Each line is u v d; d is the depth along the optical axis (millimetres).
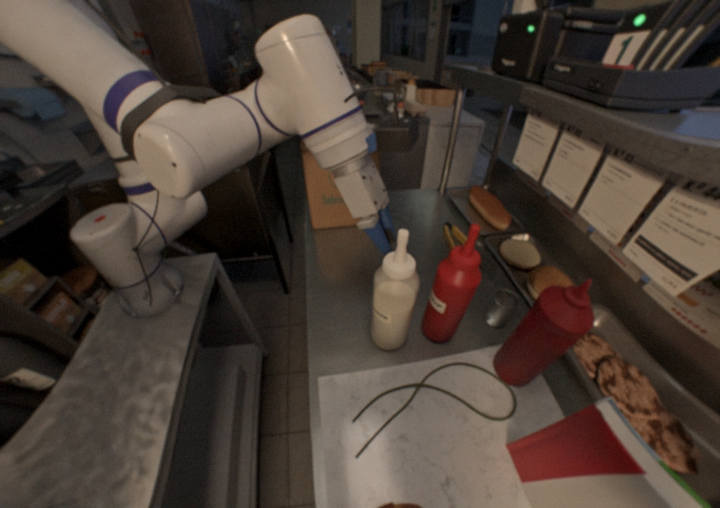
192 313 695
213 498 722
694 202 212
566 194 375
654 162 227
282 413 1167
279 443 1067
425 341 487
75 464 410
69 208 1144
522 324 364
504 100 489
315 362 458
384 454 345
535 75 424
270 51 290
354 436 365
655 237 248
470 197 839
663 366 396
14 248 1232
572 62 337
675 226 228
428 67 4727
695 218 212
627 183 274
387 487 313
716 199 200
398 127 322
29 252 1265
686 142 201
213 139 295
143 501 376
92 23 271
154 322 668
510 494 294
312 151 375
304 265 1914
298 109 331
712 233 203
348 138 352
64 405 485
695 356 356
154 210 640
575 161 348
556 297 309
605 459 187
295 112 337
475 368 440
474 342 481
